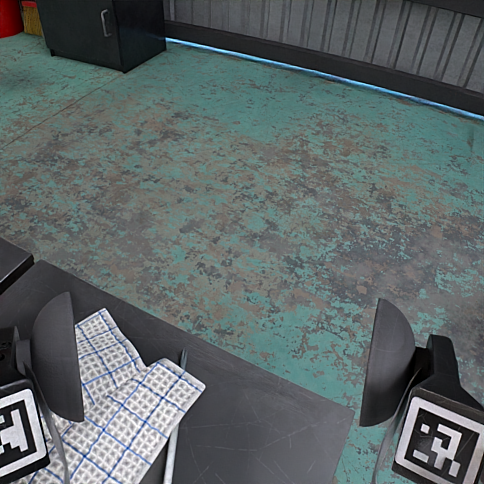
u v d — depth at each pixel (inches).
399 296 51.56
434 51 81.27
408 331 4.61
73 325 4.36
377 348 4.31
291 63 95.30
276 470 15.78
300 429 16.96
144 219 60.10
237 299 50.64
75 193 63.81
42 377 4.27
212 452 16.21
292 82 93.50
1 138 74.56
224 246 56.80
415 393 3.69
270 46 94.94
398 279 53.52
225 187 65.79
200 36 101.64
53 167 68.45
